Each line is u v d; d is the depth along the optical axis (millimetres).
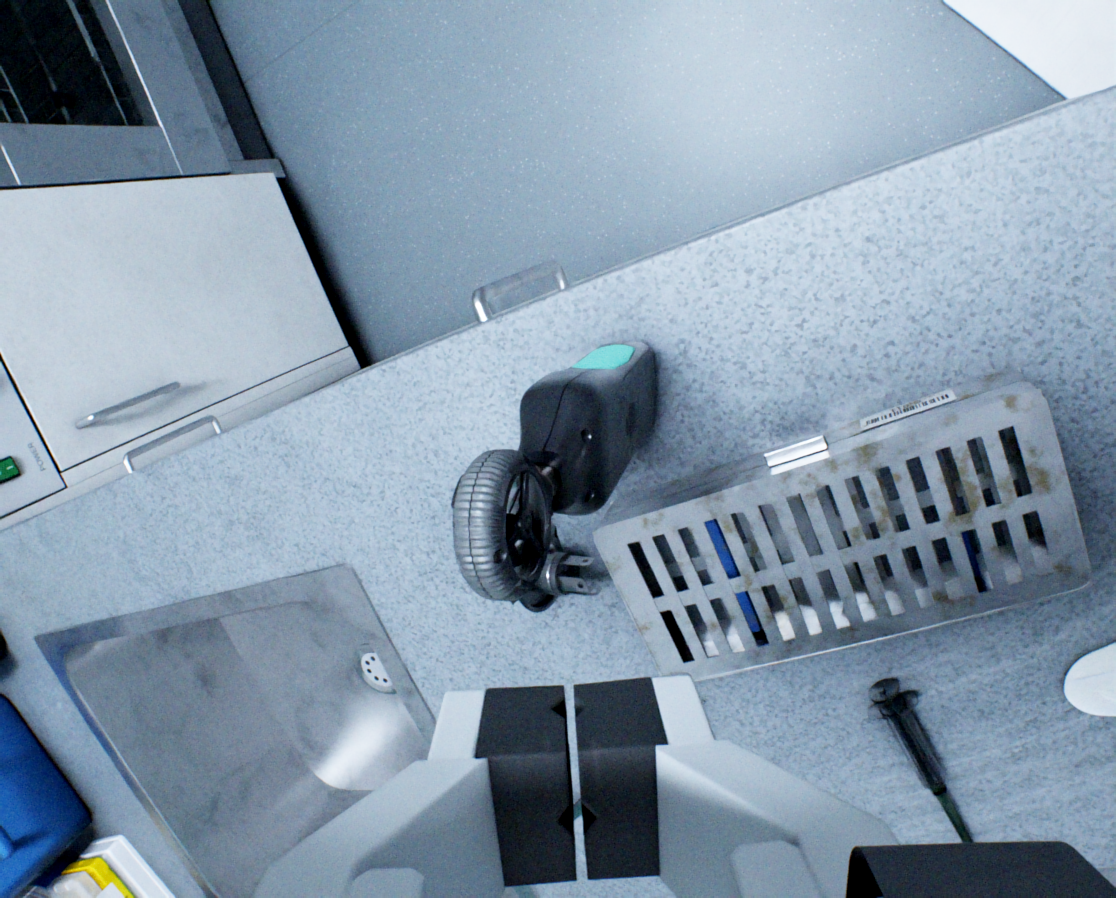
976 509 281
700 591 335
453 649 443
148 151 1043
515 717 78
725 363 329
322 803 812
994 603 291
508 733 75
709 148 1147
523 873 74
